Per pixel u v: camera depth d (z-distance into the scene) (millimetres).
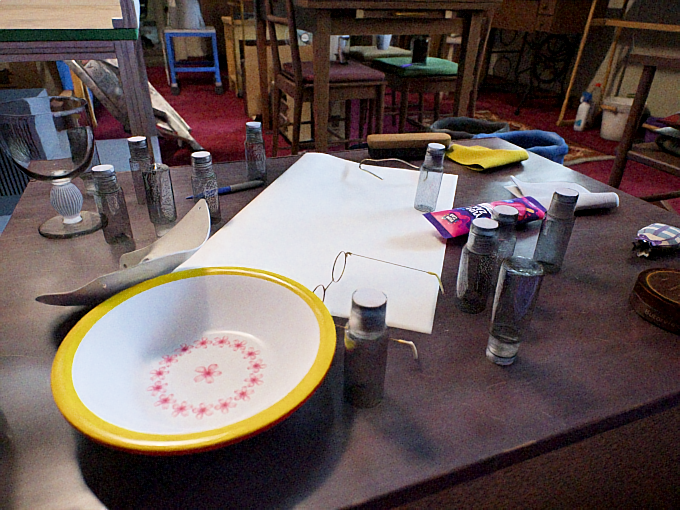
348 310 497
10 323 468
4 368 414
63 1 1651
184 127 2506
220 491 317
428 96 3892
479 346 452
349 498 315
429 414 378
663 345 458
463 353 442
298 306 432
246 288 463
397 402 389
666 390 406
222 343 438
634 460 458
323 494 317
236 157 2426
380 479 328
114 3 1704
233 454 343
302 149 2566
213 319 457
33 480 322
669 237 612
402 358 435
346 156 949
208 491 317
